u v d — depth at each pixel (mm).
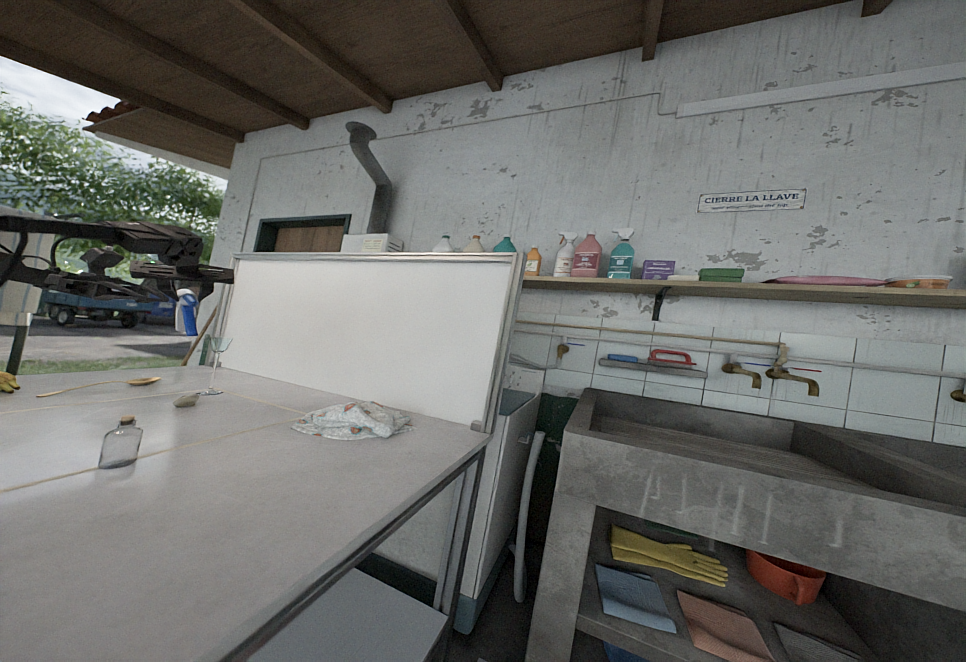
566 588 654
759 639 634
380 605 765
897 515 472
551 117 1503
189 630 251
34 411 646
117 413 681
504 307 816
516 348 1437
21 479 420
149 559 314
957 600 444
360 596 784
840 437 868
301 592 313
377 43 1419
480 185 1608
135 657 228
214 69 1640
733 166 1208
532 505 1351
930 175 1006
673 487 580
